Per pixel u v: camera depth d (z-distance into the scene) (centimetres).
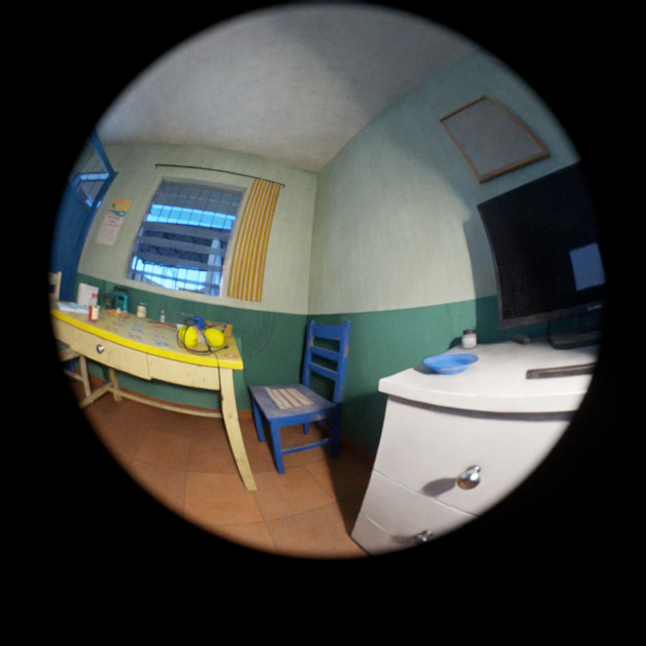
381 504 11.9
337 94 81.2
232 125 99.9
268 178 151.1
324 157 158.7
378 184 95.0
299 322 145.0
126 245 68.5
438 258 60.2
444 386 16.8
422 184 67.6
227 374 44.9
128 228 69.4
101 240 48.7
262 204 140.3
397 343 70.9
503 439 5.6
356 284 101.7
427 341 58.6
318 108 96.5
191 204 216.7
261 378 118.1
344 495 32.8
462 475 5.8
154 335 42.1
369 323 88.0
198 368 40.6
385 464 17.6
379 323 82.3
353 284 104.0
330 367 109.7
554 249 12.9
